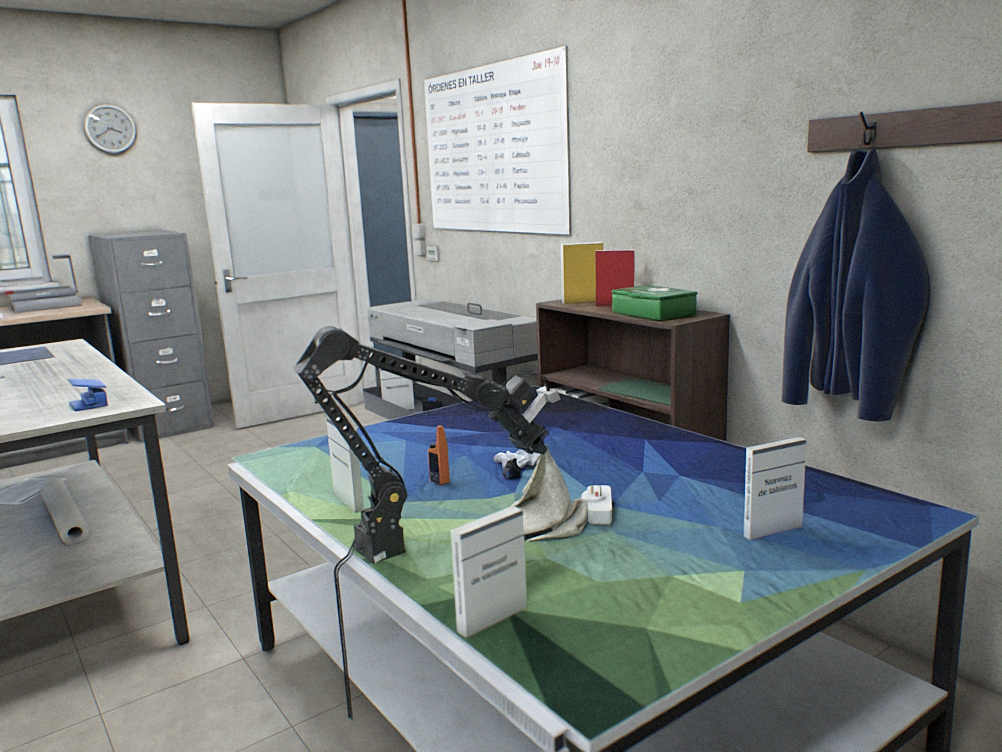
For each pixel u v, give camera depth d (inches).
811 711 79.95
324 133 210.57
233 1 194.34
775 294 110.54
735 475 91.02
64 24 200.58
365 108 250.58
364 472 97.20
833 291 96.78
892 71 92.61
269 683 103.52
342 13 197.72
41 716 99.52
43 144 202.25
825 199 102.03
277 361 215.14
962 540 78.05
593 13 129.02
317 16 209.09
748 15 106.37
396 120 262.05
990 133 85.01
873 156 93.42
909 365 97.06
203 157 195.03
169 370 206.01
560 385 141.59
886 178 95.29
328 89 211.64
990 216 86.97
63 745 94.12
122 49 208.80
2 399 111.14
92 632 117.69
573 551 74.51
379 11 183.19
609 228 134.76
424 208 182.72
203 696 101.60
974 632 96.69
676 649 58.73
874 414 94.70
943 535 74.64
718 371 118.33
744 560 71.44
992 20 83.66
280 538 145.59
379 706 83.49
